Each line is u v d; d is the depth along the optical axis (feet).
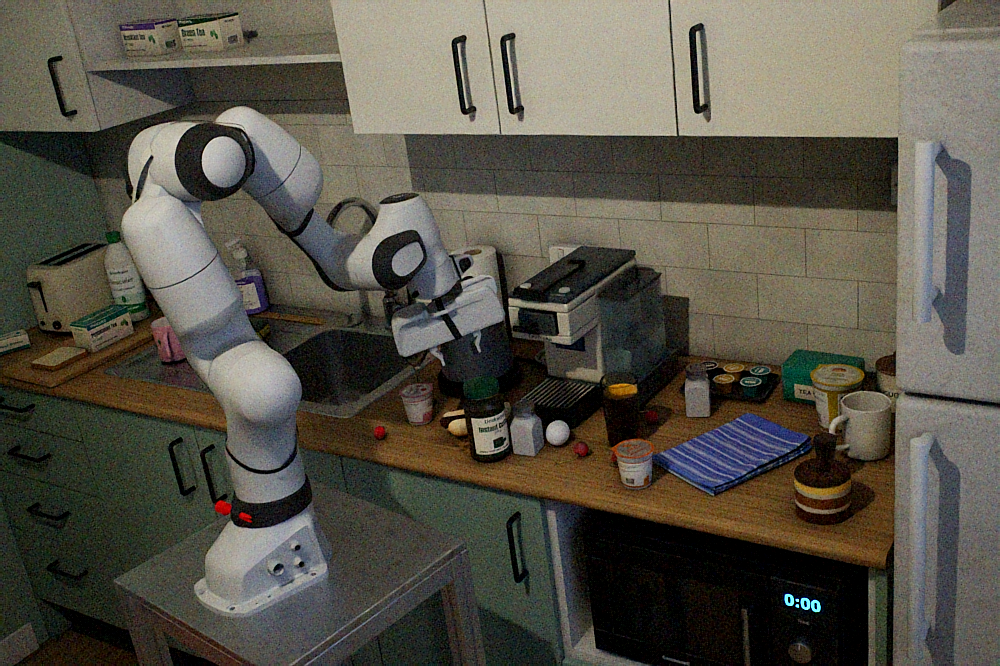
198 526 8.583
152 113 9.116
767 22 5.550
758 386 7.060
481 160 8.114
